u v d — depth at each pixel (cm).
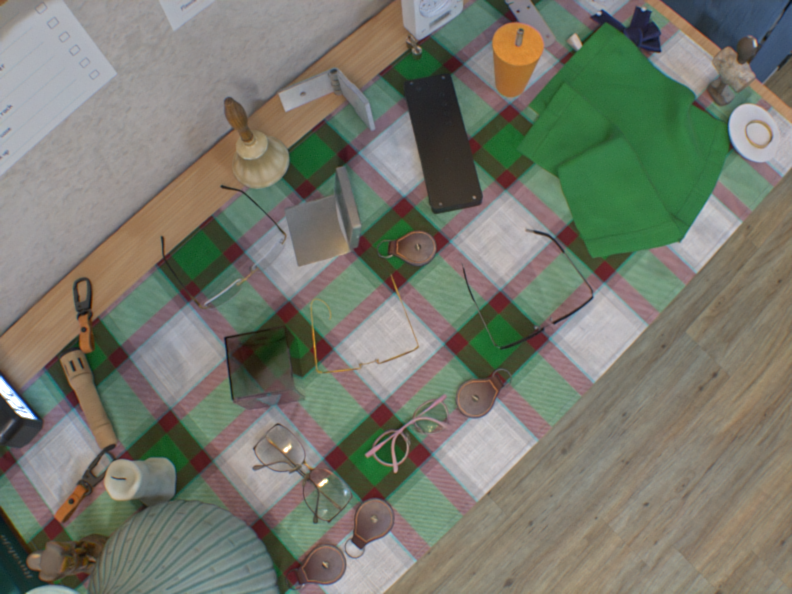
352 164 96.5
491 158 96.0
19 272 89.2
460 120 95.7
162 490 82.0
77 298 92.1
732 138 93.5
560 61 100.0
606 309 89.6
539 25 101.6
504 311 90.0
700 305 164.7
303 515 83.9
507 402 86.8
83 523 84.3
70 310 92.3
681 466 154.5
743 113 94.5
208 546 68.8
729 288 165.6
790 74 181.7
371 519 82.6
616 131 94.4
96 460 85.8
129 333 91.0
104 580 62.5
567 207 93.6
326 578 81.0
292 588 81.4
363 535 82.3
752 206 92.8
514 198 94.2
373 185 95.5
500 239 92.7
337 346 89.5
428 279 91.5
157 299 92.2
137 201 98.4
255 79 98.1
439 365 88.4
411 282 91.5
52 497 85.3
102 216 94.6
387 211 94.4
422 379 88.0
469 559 150.9
